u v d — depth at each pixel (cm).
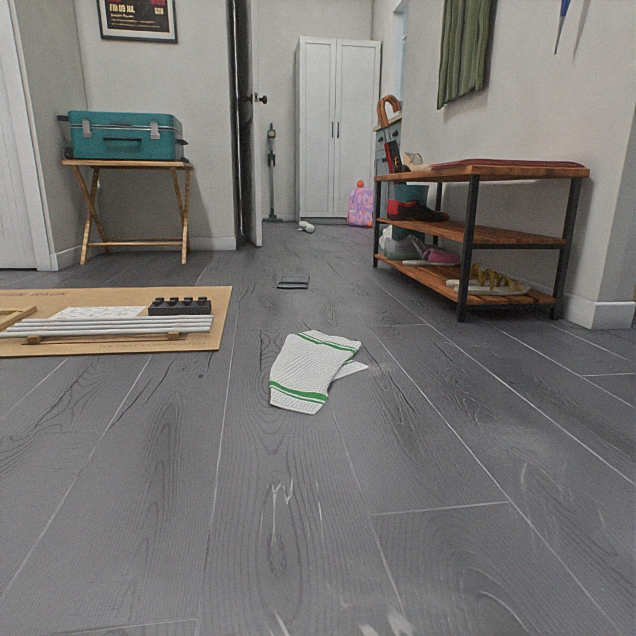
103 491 58.7
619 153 121.1
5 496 57.4
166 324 120.9
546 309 153.0
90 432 72.9
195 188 281.7
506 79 174.0
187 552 49.0
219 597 43.6
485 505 57.0
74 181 238.8
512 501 57.8
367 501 57.6
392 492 59.4
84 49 252.4
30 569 46.5
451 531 52.5
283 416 79.2
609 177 124.7
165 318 128.0
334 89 494.0
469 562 48.1
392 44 459.1
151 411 80.2
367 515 55.1
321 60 484.6
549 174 127.1
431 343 118.6
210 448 69.0
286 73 529.1
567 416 80.2
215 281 194.3
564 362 106.2
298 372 96.6
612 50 122.6
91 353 106.5
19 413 78.6
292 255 274.6
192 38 258.1
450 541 51.0
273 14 509.8
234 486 60.2
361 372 99.0
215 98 268.7
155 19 252.3
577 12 135.4
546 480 62.1
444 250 216.6
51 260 213.2
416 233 243.2
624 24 118.6
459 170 130.8
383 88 491.0
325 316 142.6
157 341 115.2
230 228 291.7
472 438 72.8
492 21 182.8
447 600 43.5
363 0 518.4
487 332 128.6
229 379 94.6
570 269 141.6
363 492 59.4
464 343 118.9
